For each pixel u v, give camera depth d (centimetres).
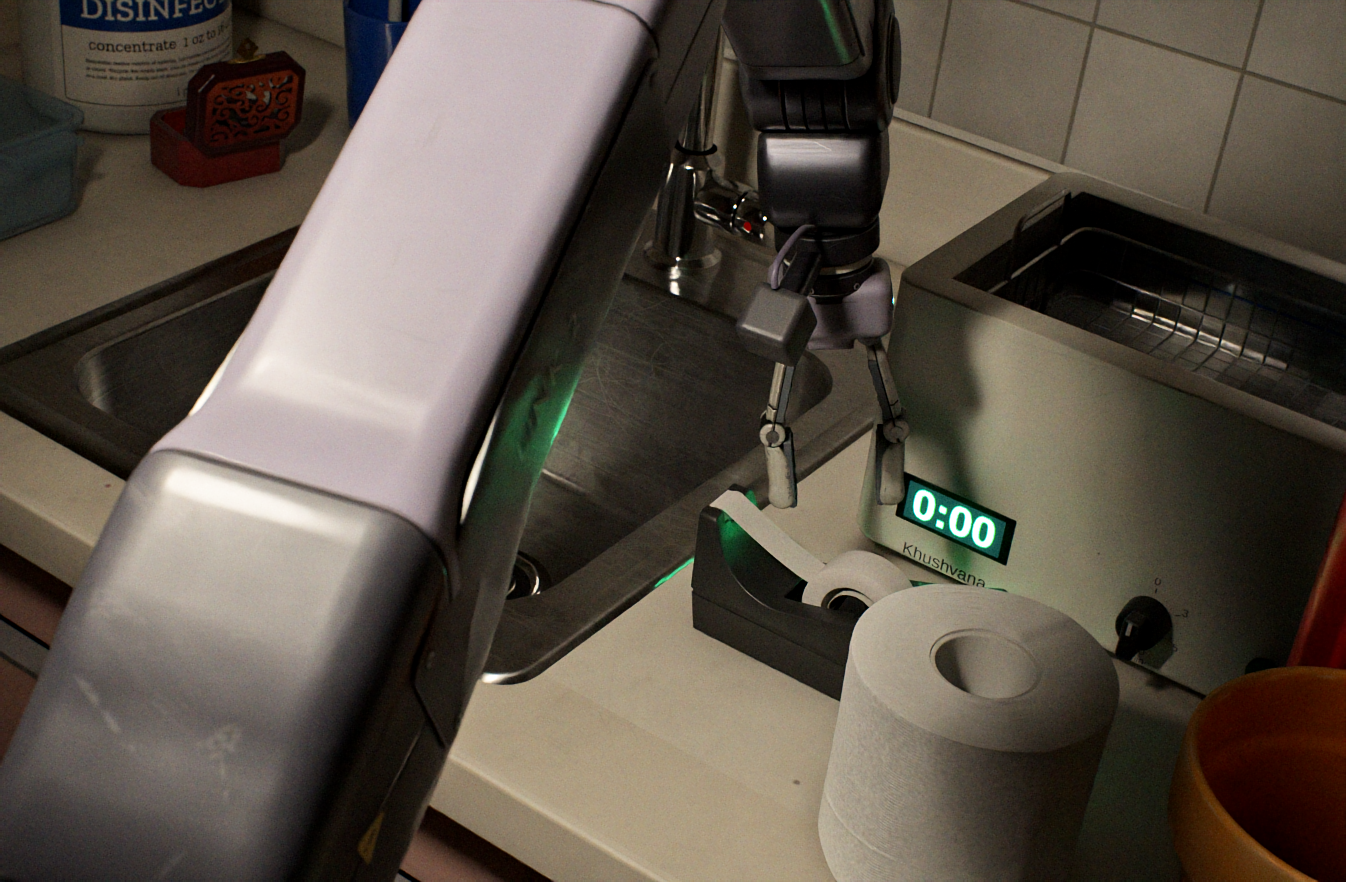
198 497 39.8
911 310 96.9
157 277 123.3
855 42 72.6
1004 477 97.4
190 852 37.0
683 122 51.1
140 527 39.6
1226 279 105.7
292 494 39.7
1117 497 94.0
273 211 133.0
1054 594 98.3
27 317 117.3
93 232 127.6
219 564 39.1
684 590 100.5
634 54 46.2
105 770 37.8
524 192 43.9
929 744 77.2
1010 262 100.4
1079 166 126.4
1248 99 118.1
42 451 105.2
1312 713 79.0
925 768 77.8
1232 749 78.3
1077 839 87.4
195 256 126.2
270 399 41.6
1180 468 91.3
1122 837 87.8
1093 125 124.7
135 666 38.4
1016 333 93.8
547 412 45.6
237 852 36.9
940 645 82.1
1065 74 124.5
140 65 138.0
